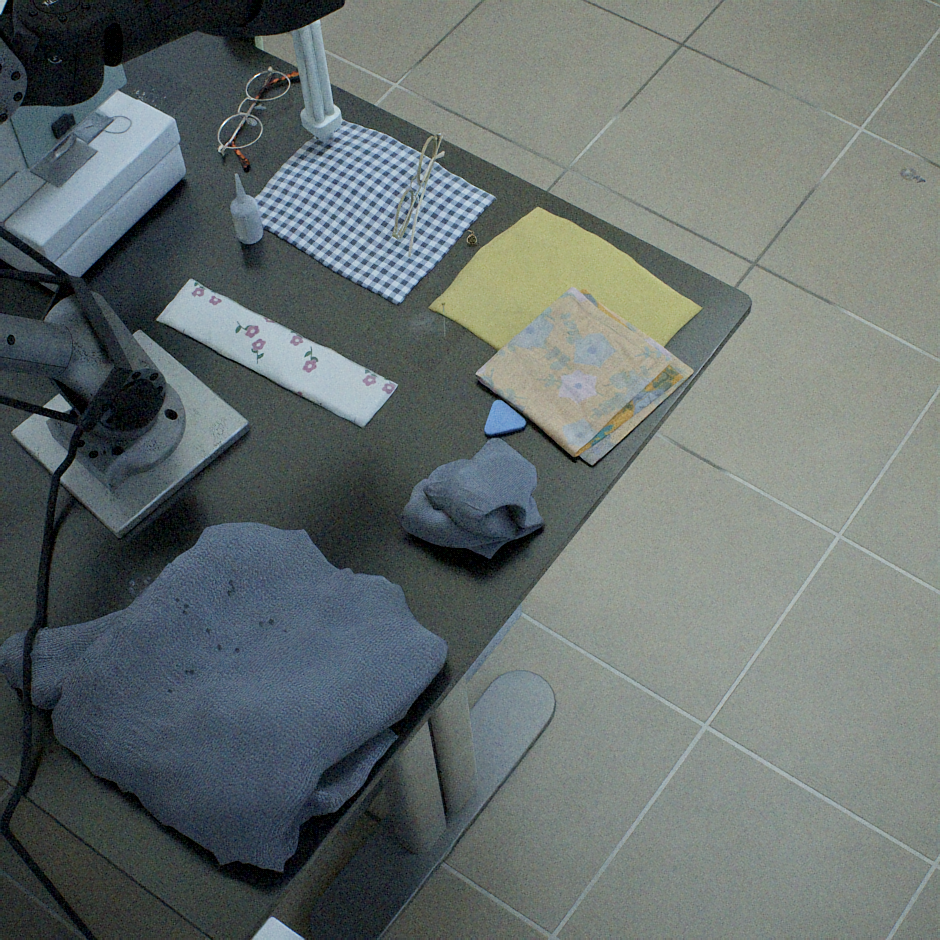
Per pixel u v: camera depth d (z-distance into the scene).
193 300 1.650
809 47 2.799
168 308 1.646
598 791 2.129
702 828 2.095
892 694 2.177
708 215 2.614
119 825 1.369
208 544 1.447
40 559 1.498
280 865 1.329
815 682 2.192
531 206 1.695
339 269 1.662
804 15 2.841
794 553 2.295
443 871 2.082
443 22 2.867
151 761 1.329
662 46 2.813
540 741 2.169
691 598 2.267
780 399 2.428
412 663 1.393
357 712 1.349
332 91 1.794
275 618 1.421
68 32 1.163
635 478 2.370
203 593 1.411
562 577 2.293
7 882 2.096
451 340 1.612
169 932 2.054
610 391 1.565
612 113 2.736
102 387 1.419
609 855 2.083
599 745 2.162
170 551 1.505
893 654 2.207
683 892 2.053
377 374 1.595
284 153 1.750
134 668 1.365
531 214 1.688
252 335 1.623
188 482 1.542
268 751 1.310
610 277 1.640
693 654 2.223
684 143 2.695
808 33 2.817
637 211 2.624
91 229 1.643
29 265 1.643
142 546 1.509
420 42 2.844
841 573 2.275
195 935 2.051
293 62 2.834
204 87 1.808
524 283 1.643
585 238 1.667
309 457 1.550
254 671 1.377
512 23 2.858
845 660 2.207
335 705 1.346
